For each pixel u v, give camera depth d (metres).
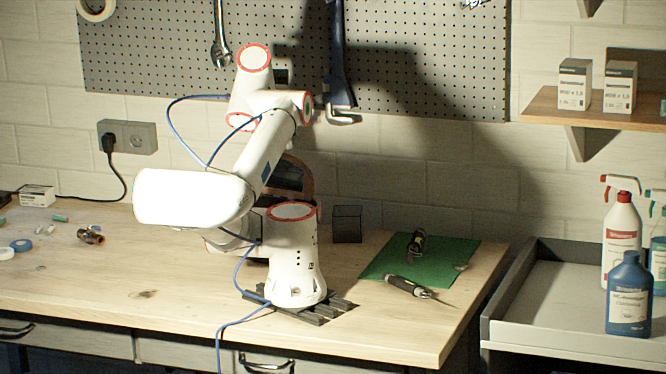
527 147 3.553
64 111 4.004
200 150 3.897
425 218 3.737
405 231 3.774
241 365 3.384
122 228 3.858
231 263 3.612
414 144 3.660
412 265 3.546
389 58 3.563
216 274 3.553
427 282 3.450
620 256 3.364
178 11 3.721
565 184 3.557
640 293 3.127
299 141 3.776
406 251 3.627
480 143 3.594
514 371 3.497
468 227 3.703
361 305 3.355
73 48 3.908
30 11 3.908
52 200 4.052
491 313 3.199
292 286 3.291
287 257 3.263
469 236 3.712
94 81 3.902
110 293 3.475
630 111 3.235
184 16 3.721
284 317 3.313
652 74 3.365
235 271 3.246
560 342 3.141
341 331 3.234
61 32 3.901
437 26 3.484
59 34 3.906
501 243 3.657
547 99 3.364
